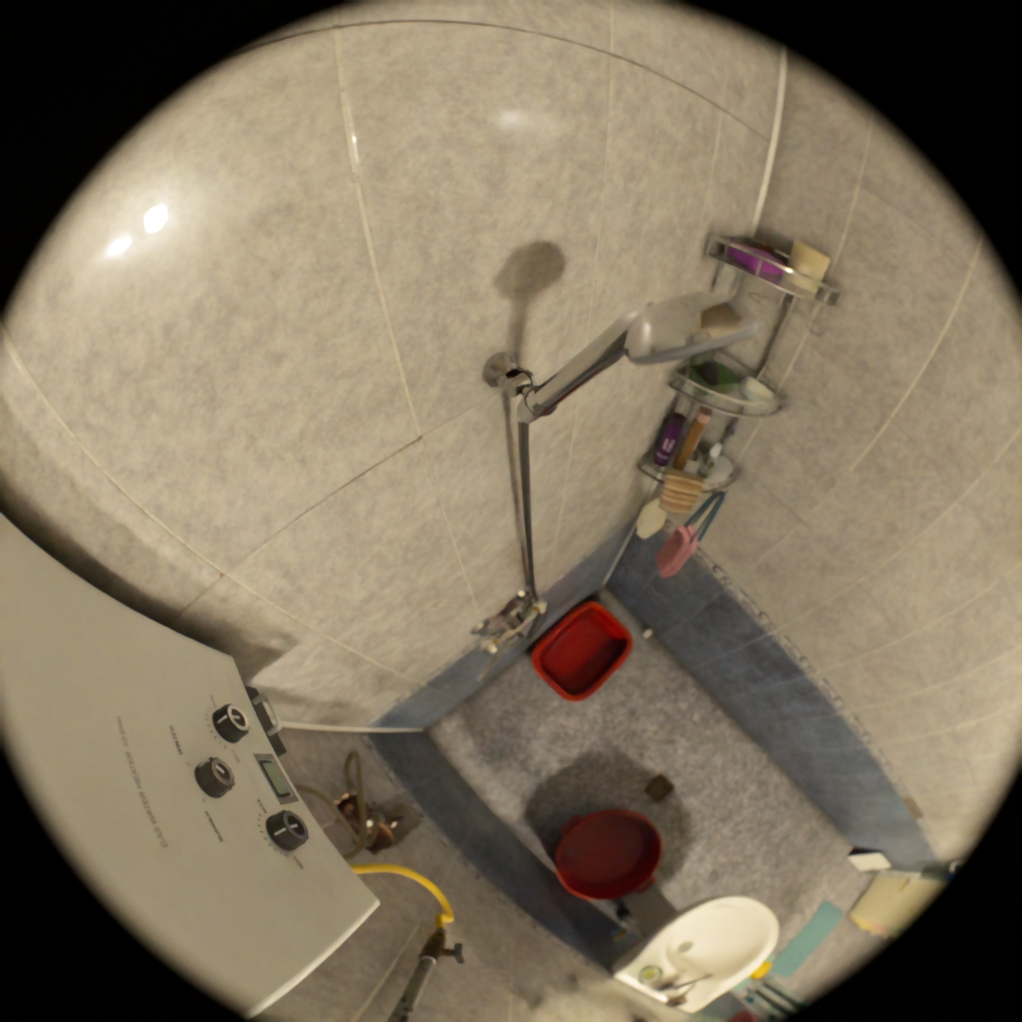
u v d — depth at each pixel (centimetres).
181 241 9.6
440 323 28.3
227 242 12.0
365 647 61.5
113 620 16.1
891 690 65.9
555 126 17.1
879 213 20.3
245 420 21.9
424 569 57.0
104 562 16.8
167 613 25.2
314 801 47.3
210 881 8.8
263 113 6.2
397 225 18.9
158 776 11.9
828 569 77.1
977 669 32.9
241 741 24.4
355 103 9.1
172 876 6.5
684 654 172.7
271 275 15.9
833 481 64.8
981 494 28.2
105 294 7.5
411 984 17.9
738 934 54.3
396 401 31.6
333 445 30.0
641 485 111.9
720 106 17.8
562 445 59.1
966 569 35.8
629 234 32.3
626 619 195.6
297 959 7.9
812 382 57.0
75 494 12.3
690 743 158.9
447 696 141.2
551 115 15.9
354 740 85.3
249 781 21.2
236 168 8.5
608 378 53.5
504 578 84.9
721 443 88.4
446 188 18.4
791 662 106.5
